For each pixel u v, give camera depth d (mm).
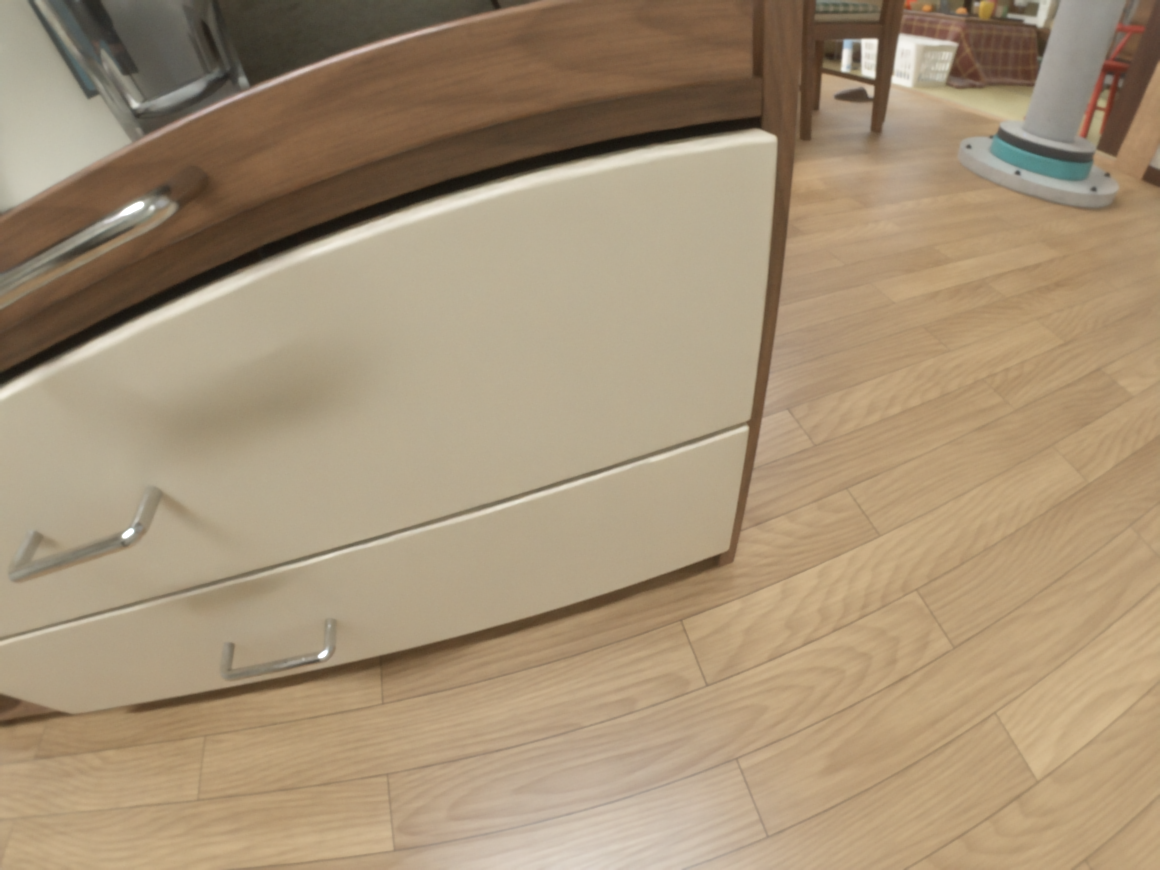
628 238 193
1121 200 1042
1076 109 963
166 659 325
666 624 480
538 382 234
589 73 144
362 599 329
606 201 179
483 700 445
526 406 242
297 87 120
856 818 321
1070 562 427
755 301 236
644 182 177
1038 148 1051
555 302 205
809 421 638
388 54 122
